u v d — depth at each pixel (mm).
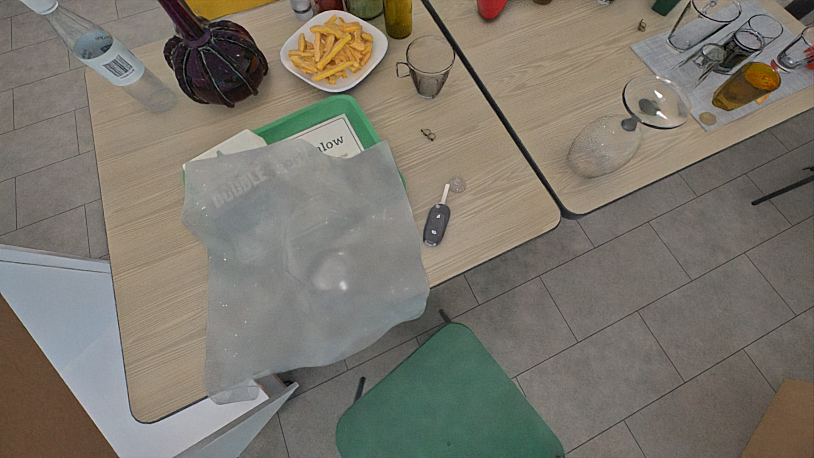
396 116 552
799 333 1127
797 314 1149
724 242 1241
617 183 507
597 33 617
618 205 1295
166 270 461
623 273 1200
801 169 1350
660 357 1101
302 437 1022
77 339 824
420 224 484
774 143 1394
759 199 1265
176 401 403
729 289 1179
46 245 1242
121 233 480
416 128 543
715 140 534
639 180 509
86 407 822
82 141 1404
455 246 472
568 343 1117
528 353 1106
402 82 577
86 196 1313
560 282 1189
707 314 1149
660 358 1100
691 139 535
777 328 1132
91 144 1398
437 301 1166
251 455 1006
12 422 384
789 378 1078
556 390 1067
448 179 510
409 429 642
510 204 495
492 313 1152
